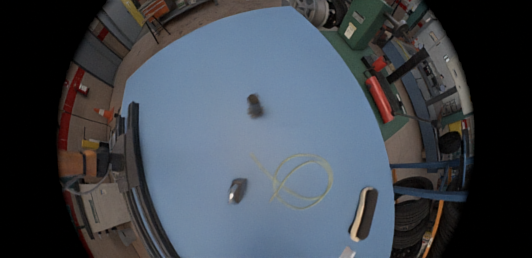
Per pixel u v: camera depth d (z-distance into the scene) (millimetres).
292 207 284
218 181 299
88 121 609
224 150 309
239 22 382
